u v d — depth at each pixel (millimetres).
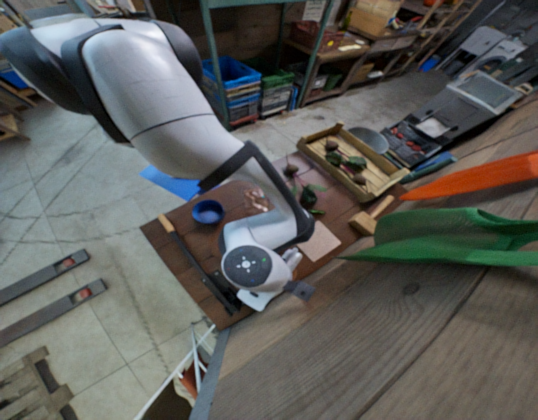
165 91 128
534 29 2171
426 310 212
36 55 119
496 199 343
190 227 645
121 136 162
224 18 1164
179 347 1103
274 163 783
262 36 1448
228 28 1247
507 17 2265
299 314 392
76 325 1094
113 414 911
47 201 1445
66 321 1098
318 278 548
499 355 127
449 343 159
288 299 513
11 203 1407
